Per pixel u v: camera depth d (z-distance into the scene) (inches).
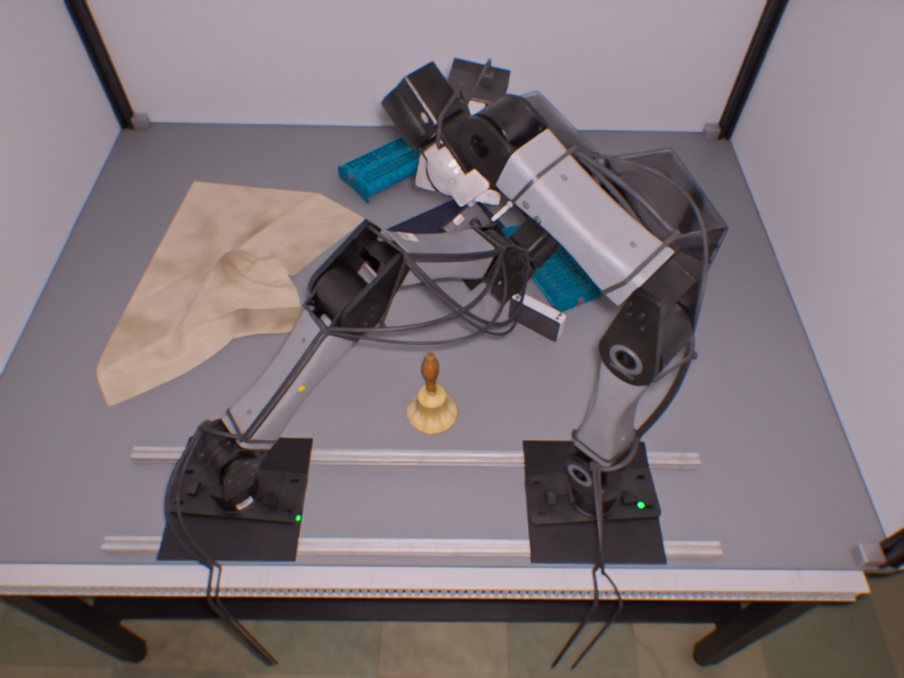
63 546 37.02
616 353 25.92
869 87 40.27
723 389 44.09
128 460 40.20
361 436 41.48
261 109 58.88
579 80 56.55
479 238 36.76
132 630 62.15
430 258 32.95
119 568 36.48
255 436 32.94
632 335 24.60
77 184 52.32
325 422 42.02
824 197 44.92
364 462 40.07
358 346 45.59
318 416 42.27
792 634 63.08
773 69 52.20
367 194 53.30
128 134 58.88
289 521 36.66
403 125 27.36
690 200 26.42
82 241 50.99
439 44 53.98
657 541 36.79
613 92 57.46
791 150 49.30
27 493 38.83
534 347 45.84
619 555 36.29
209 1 51.21
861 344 40.72
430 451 40.07
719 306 48.36
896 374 37.53
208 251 50.56
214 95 57.77
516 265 38.65
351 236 31.95
